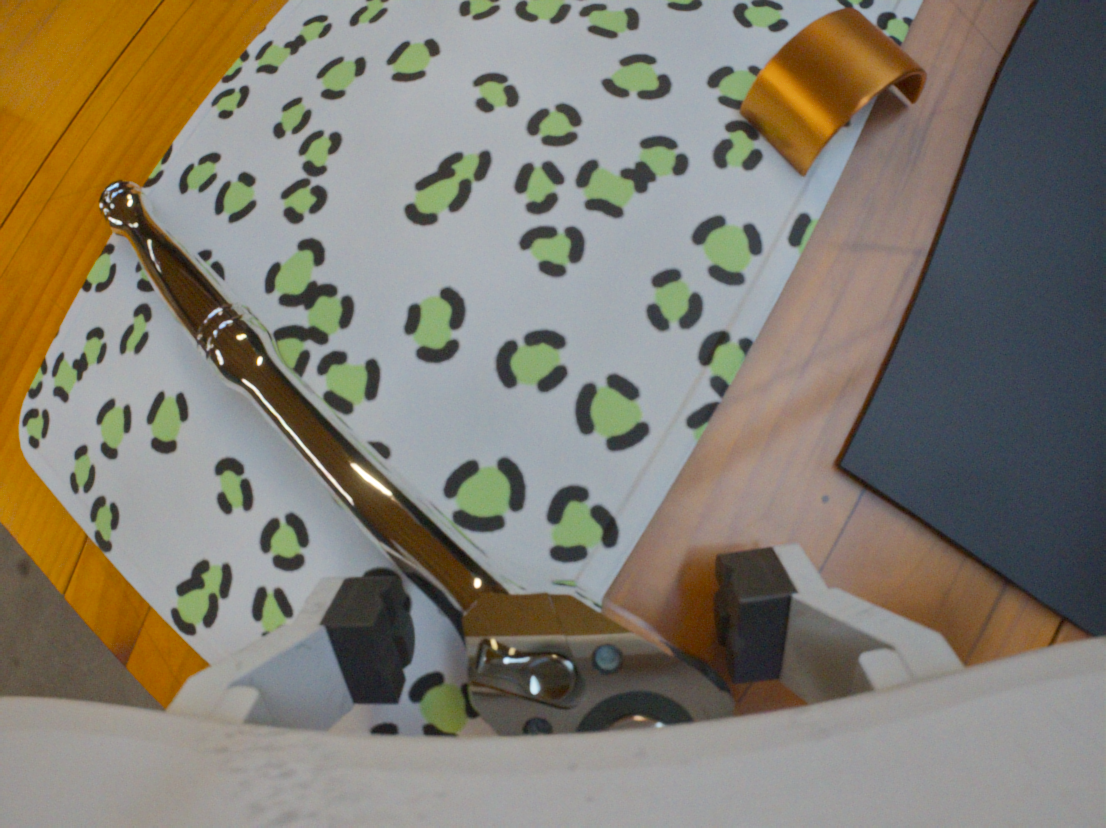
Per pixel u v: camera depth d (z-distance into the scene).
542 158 0.129
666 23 0.132
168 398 0.132
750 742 0.050
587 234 0.125
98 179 0.151
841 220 0.122
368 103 0.138
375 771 0.051
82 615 0.130
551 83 0.132
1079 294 0.109
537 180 0.129
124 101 0.155
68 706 0.058
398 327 0.127
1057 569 0.102
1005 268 0.112
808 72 0.106
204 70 0.151
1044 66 0.118
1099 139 0.113
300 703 0.085
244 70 0.146
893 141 0.123
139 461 0.131
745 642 0.089
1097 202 0.111
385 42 0.141
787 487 0.115
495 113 0.133
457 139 0.133
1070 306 0.109
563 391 0.121
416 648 0.117
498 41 0.136
